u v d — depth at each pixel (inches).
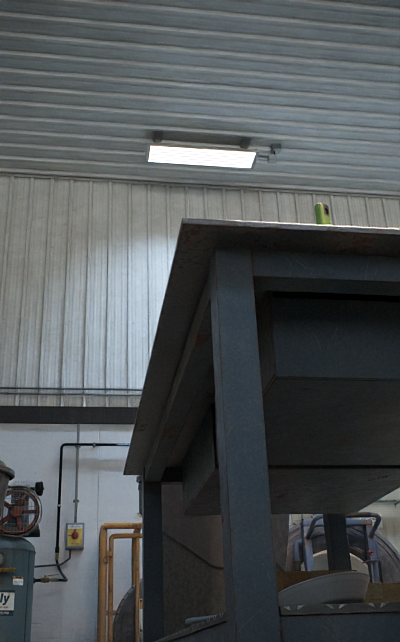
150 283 327.86
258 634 37.37
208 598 135.35
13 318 311.58
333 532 96.94
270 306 51.47
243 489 40.44
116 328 316.87
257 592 38.24
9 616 235.25
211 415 73.92
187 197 350.69
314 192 362.92
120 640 244.44
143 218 342.76
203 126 317.66
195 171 344.33
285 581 78.16
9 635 233.12
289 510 91.97
